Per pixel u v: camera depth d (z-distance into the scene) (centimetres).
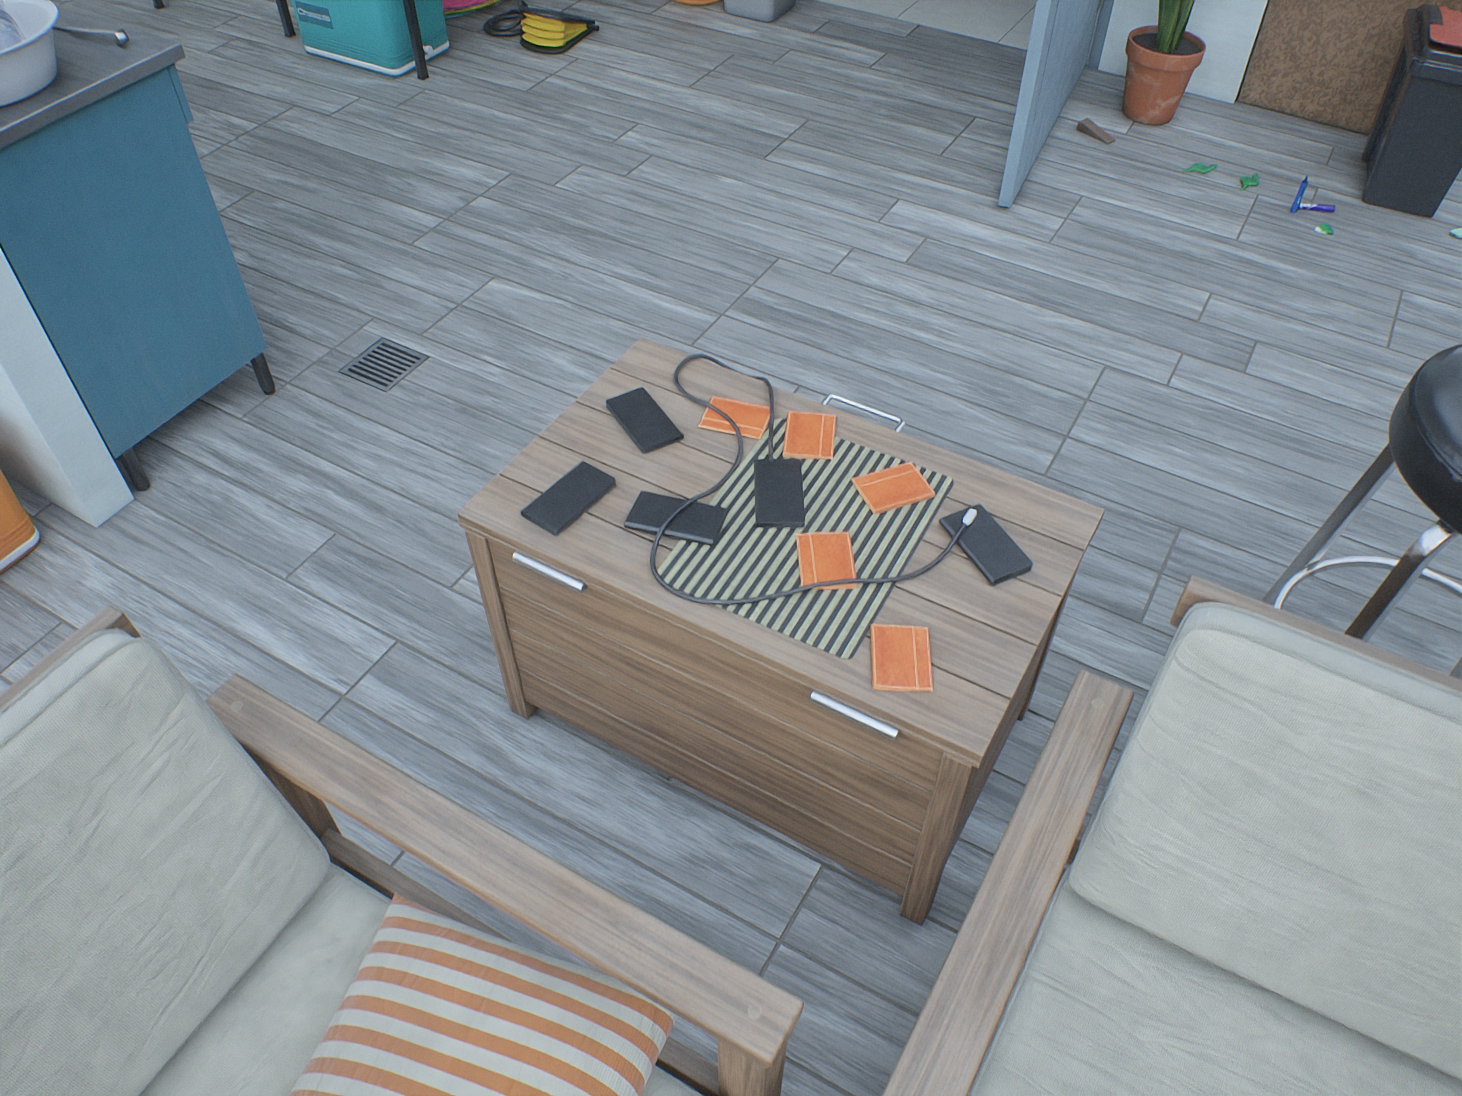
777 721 153.5
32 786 100.2
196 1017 117.2
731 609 148.3
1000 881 114.0
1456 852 105.2
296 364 263.3
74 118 189.5
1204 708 112.4
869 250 298.2
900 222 307.9
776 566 153.6
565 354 266.4
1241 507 233.4
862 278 289.1
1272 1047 119.4
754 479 164.0
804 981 164.9
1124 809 121.4
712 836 181.0
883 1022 160.8
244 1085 115.8
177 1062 117.3
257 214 309.3
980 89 365.2
